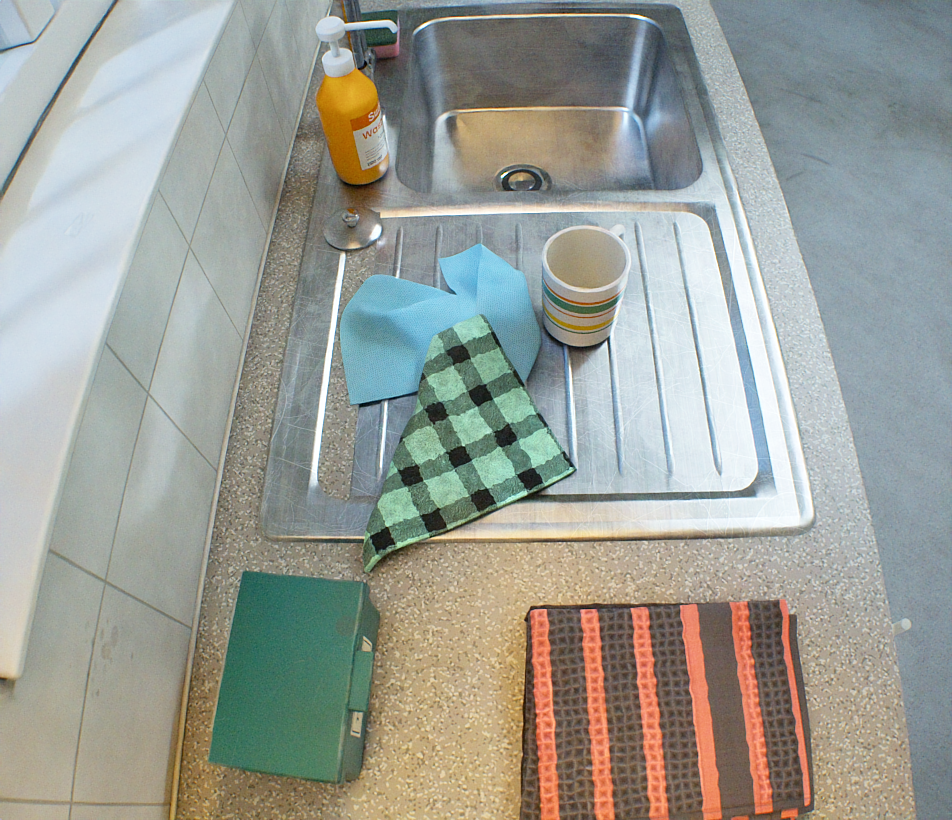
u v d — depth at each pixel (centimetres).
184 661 57.3
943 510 152.0
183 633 57.6
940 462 157.7
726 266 74.7
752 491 62.5
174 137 53.5
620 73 107.8
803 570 58.7
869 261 187.9
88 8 61.4
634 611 55.1
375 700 56.0
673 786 48.9
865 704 52.8
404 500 62.5
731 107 87.7
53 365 42.9
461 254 77.5
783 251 75.5
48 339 44.0
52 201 50.7
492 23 101.2
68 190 51.1
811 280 185.5
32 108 54.8
